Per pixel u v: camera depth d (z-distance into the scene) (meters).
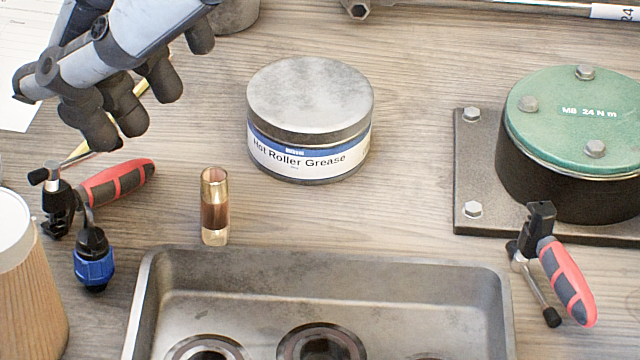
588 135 0.999
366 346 0.921
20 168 1.055
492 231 1.007
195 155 1.076
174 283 0.949
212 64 1.174
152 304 0.921
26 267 0.844
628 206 1.001
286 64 1.084
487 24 1.240
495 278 0.928
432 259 0.935
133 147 1.081
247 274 0.943
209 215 0.972
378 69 1.177
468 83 1.166
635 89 1.047
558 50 1.212
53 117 1.108
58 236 0.990
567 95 1.037
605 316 0.952
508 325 0.887
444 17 1.246
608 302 0.963
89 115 0.948
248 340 0.921
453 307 0.950
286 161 1.040
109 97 0.975
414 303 0.950
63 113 0.950
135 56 0.833
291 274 0.941
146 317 0.900
